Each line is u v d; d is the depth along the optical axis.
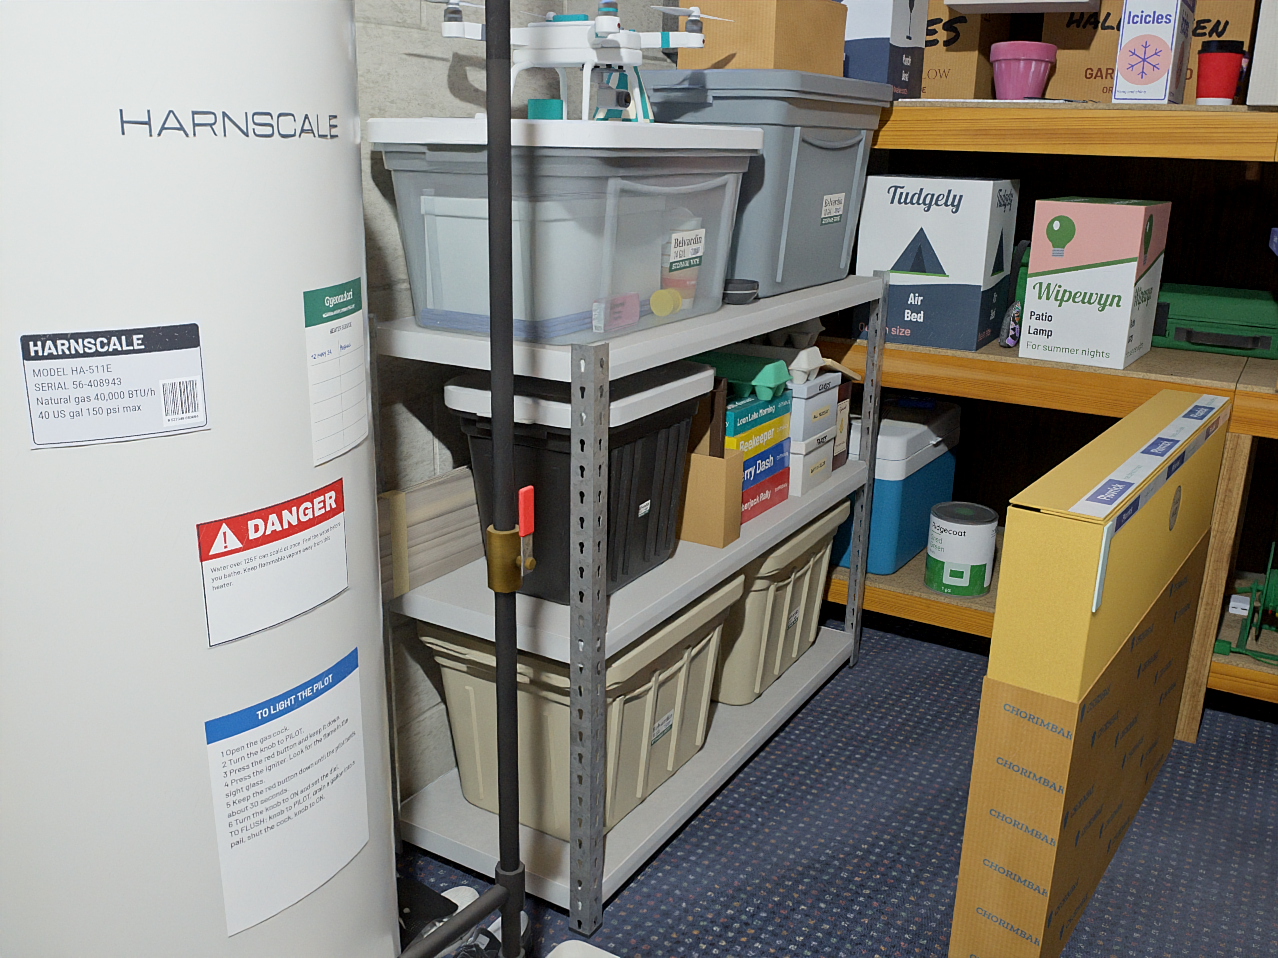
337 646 0.983
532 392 1.771
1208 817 2.194
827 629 2.833
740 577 2.147
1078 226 2.346
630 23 2.330
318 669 0.961
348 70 0.921
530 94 2.089
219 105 0.783
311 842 0.985
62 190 0.732
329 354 0.920
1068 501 1.546
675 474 1.951
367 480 1.022
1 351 0.745
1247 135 2.143
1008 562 1.564
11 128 0.710
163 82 0.751
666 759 2.114
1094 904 1.935
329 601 0.963
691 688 2.128
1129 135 2.249
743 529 2.199
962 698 2.656
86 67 0.721
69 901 0.867
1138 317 2.413
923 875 2.007
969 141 2.410
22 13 0.696
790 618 2.522
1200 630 2.406
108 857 0.867
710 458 2.059
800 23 2.054
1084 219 2.336
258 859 0.941
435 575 1.917
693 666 2.109
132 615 0.826
